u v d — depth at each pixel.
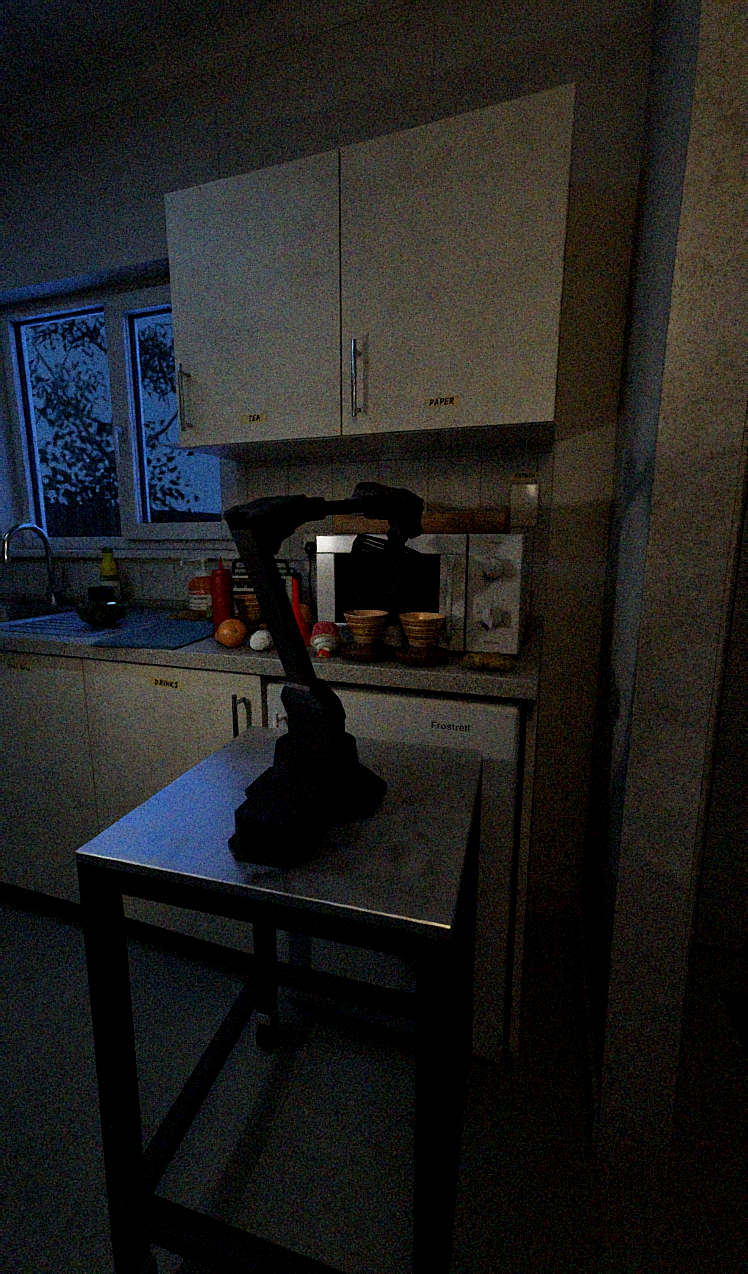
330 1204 0.947
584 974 1.309
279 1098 1.117
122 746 1.359
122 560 1.981
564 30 1.278
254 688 1.195
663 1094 0.951
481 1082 1.149
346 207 1.212
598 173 1.300
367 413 1.275
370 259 1.213
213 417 1.413
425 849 0.679
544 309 1.114
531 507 1.461
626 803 0.888
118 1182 0.759
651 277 0.964
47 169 1.808
